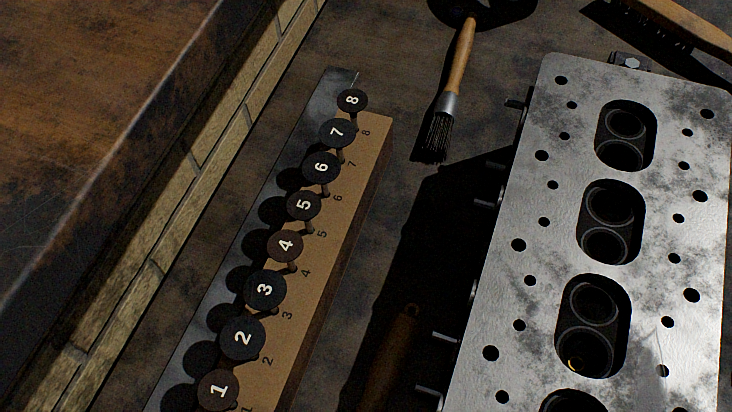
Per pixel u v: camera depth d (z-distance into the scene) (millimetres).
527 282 444
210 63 193
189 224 673
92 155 159
